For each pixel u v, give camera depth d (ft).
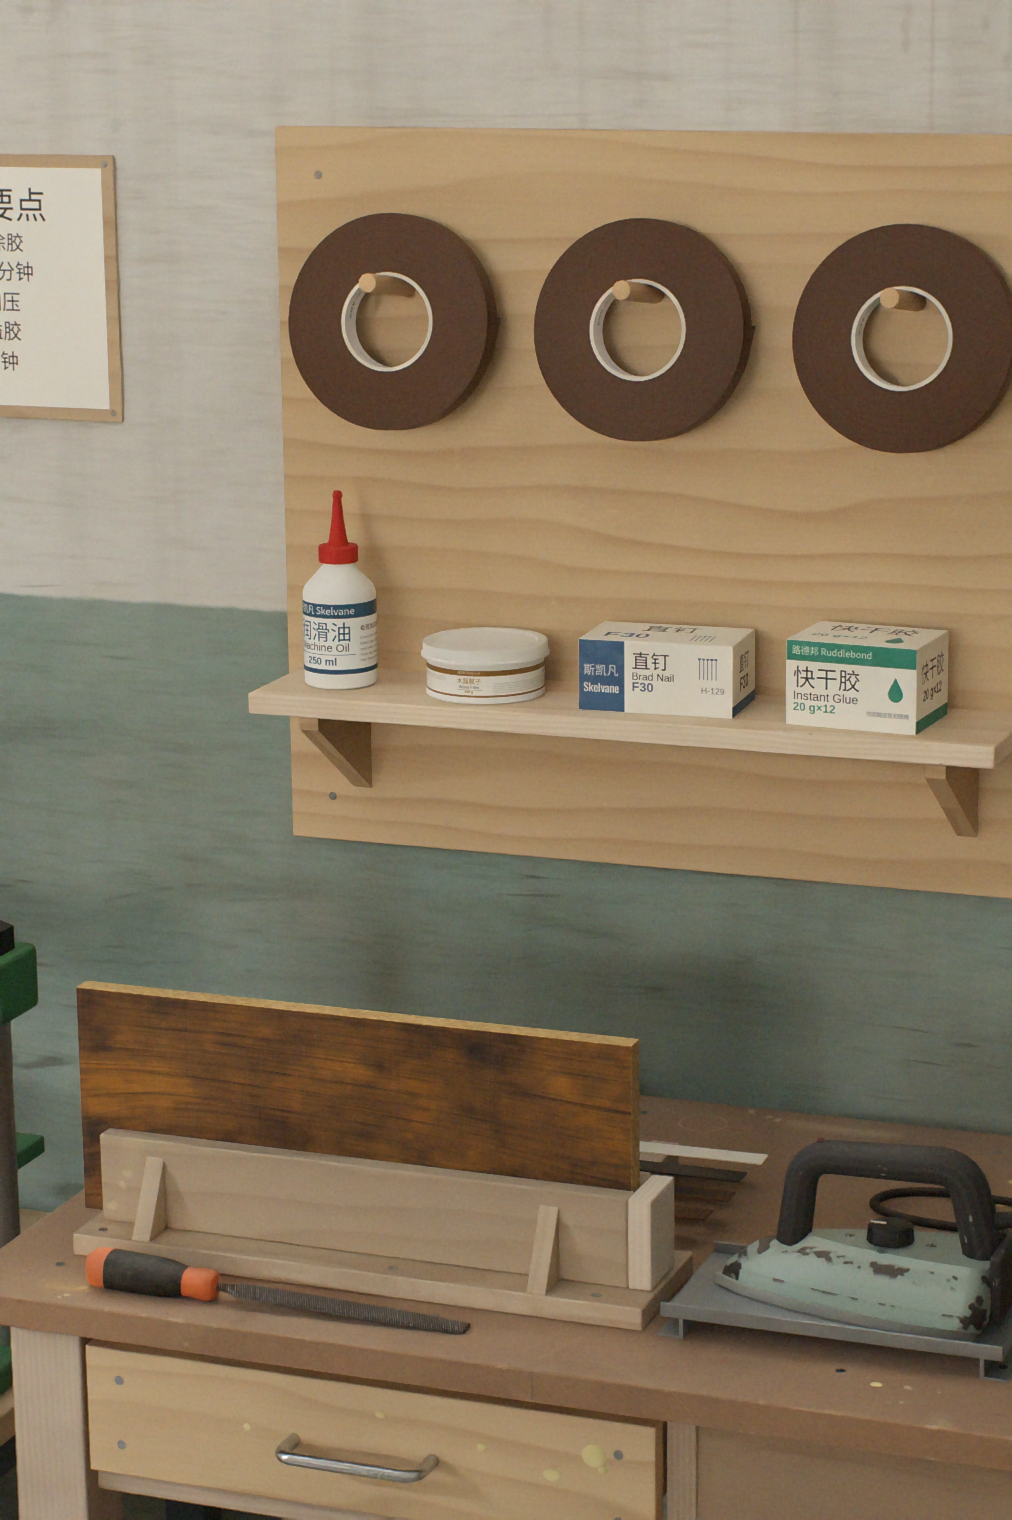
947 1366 8.241
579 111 9.657
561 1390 8.234
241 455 10.250
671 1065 10.197
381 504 10.062
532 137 9.659
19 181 10.286
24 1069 10.983
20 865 10.824
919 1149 8.299
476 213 9.765
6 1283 8.805
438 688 9.749
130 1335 8.625
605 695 9.587
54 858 10.775
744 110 9.493
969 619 9.525
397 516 10.053
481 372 9.724
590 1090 8.551
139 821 10.641
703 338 9.450
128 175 10.179
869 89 9.360
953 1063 9.888
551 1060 8.571
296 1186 8.830
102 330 10.298
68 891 10.784
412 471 10.006
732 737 9.395
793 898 9.948
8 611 10.640
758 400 9.598
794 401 9.563
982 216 9.269
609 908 10.156
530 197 9.699
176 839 10.610
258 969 10.609
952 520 9.480
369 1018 8.723
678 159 9.527
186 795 10.564
